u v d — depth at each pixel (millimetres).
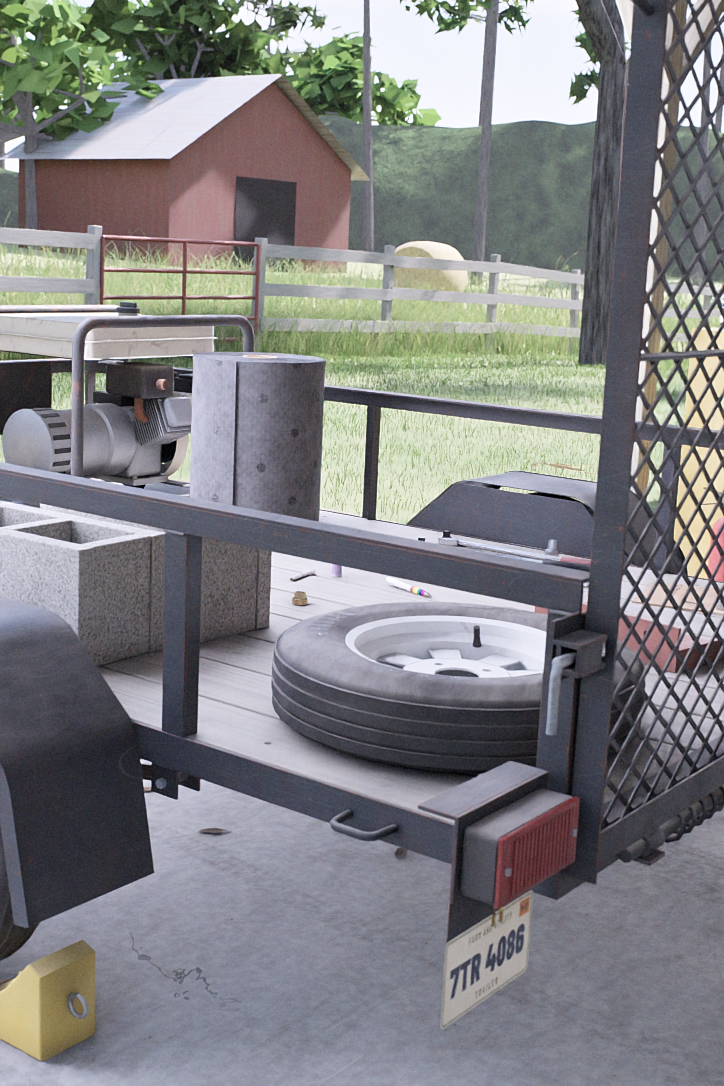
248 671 2264
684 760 1935
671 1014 2113
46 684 1940
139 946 2247
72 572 2186
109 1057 1935
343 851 2642
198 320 3510
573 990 2172
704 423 1711
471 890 1460
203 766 1926
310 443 3404
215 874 2519
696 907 2473
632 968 2248
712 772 1820
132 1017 2038
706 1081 1941
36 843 1840
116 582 2254
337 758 1893
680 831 1757
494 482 3424
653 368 1574
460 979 1517
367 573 2994
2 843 1910
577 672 1490
